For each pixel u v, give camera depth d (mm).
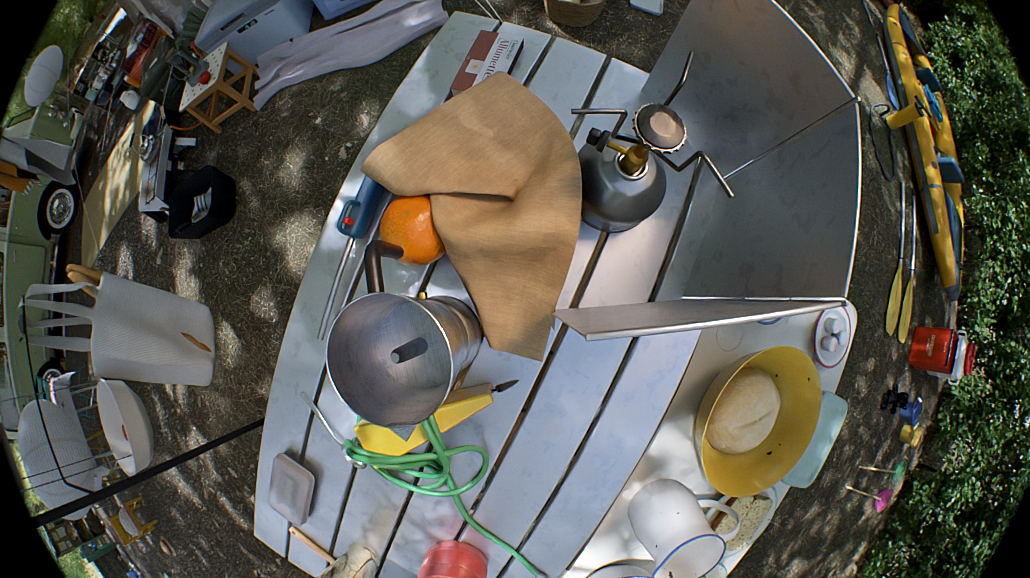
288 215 1178
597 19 1202
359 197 353
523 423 372
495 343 362
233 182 1159
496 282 332
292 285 1167
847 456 1114
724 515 434
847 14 1221
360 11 1219
